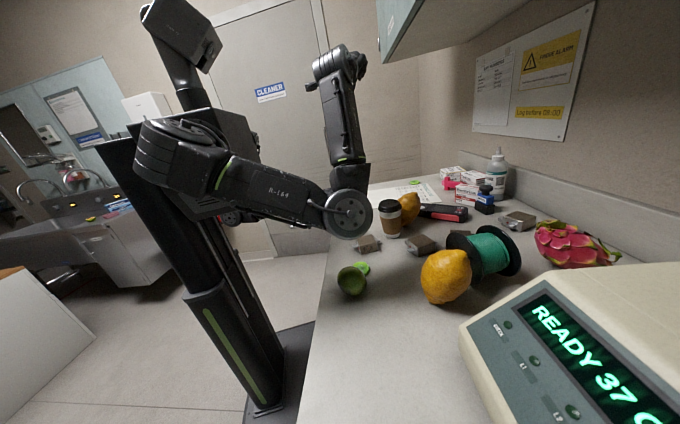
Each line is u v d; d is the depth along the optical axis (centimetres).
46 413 117.8
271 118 159.1
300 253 211.4
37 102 175.6
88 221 154.6
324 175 173.6
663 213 32.2
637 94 34.3
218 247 62.3
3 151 200.8
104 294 221.5
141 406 110.8
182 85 44.4
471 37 71.8
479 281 35.1
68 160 190.5
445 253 33.3
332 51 36.4
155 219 47.1
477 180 69.8
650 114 33.1
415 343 31.1
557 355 17.8
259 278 191.5
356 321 36.5
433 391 25.5
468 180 74.0
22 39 156.1
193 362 128.0
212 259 58.1
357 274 40.1
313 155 167.5
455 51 87.8
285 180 33.1
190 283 54.5
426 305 36.5
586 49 40.5
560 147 48.6
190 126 31.8
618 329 16.0
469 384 25.4
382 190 93.4
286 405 78.4
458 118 93.8
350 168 35.6
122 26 145.2
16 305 129.5
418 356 29.4
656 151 33.1
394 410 24.7
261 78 148.3
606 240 40.5
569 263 34.6
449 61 94.1
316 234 199.4
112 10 141.8
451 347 29.6
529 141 57.1
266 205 32.4
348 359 31.0
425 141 143.8
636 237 35.9
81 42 152.4
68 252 159.7
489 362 21.7
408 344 31.2
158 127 28.1
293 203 33.2
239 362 66.2
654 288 18.0
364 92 145.6
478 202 60.5
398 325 34.2
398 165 164.3
